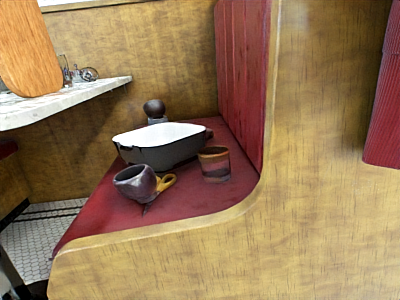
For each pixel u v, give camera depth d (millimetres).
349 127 387
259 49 565
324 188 427
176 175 780
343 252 483
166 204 630
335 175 418
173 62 1372
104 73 1377
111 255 461
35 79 715
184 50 1351
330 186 426
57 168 1576
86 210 644
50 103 549
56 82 816
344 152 403
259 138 636
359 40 341
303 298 526
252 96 665
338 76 358
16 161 1530
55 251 520
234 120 977
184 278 490
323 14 327
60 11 1260
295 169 411
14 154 1524
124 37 1315
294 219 449
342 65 352
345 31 336
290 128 384
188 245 460
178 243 457
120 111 1459
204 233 451
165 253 465
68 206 1584
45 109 526
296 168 410
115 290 494
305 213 445
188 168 820
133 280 486
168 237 451
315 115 378
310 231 460
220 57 1187
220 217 457
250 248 469
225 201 613
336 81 360
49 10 1243
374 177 423
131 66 1370
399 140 336
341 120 383
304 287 514
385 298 538
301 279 505
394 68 314
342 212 447
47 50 792
